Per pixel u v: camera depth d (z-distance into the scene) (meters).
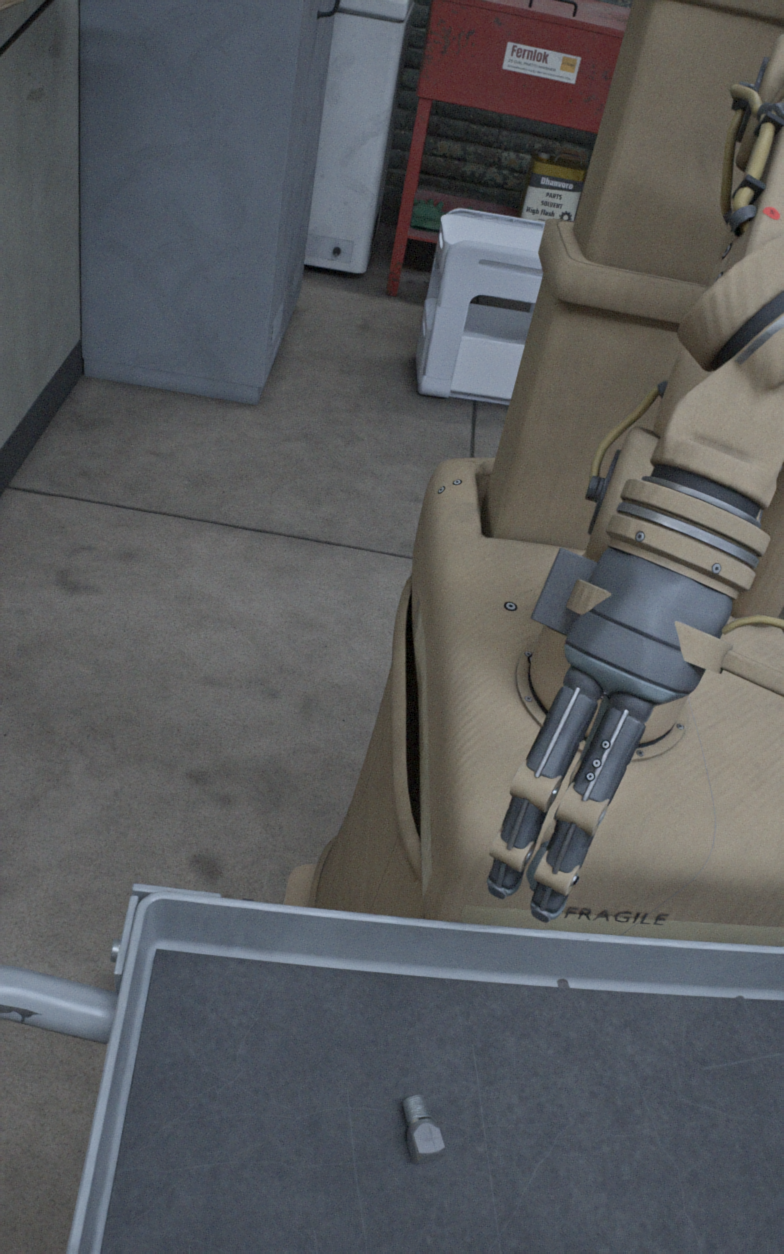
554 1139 0.429
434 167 3.402
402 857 0.769
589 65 2.589
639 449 0.562
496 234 2.552
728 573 0.366
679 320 0.687
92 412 2.332
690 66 0.585
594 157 0.671
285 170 2.098
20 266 1.910
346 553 2.090
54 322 2.176
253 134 2.045
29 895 1.392
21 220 1.864
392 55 2.648
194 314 2.322
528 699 0.667
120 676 1.733
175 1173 0.393
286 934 0.465
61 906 1.389
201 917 0.457
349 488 2.266
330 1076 0.435
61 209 2.068
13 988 0.409
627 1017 0.480
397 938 0.466
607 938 0.468
